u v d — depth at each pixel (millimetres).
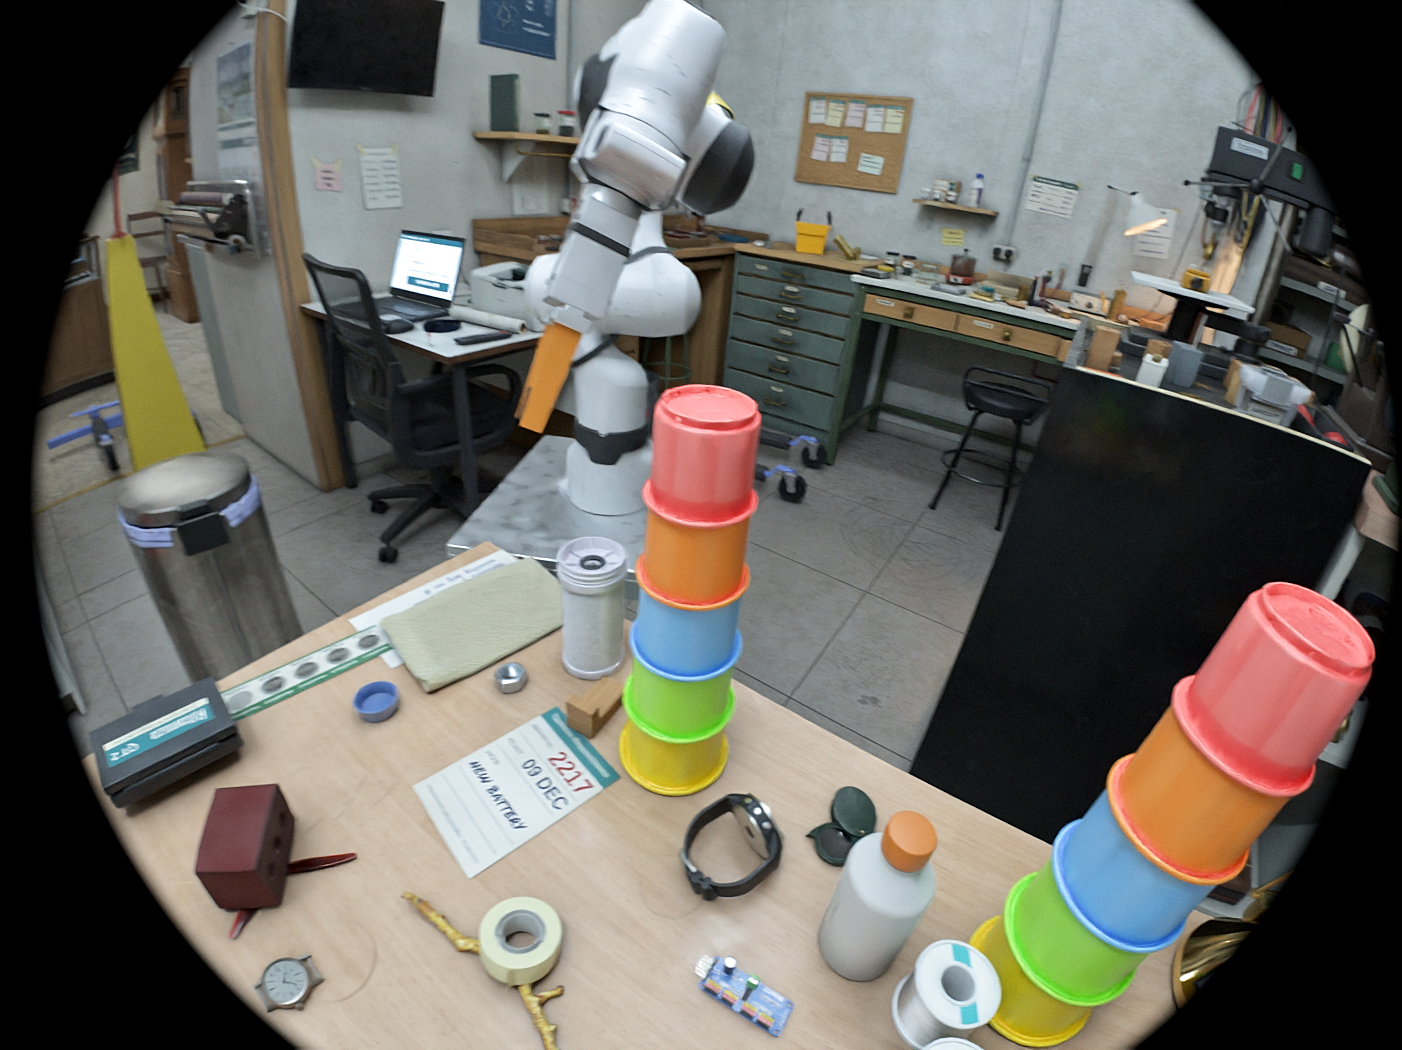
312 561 1915
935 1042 309
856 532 2419
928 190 2718
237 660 1141
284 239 1849
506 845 452
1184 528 804
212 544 1015
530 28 2314
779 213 3305
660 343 3524
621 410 899
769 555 2214
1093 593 912
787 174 3197
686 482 372
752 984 373
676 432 360
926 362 3162
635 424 926
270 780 468
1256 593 250
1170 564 831
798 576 2115
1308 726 210
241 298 2155
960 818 510
